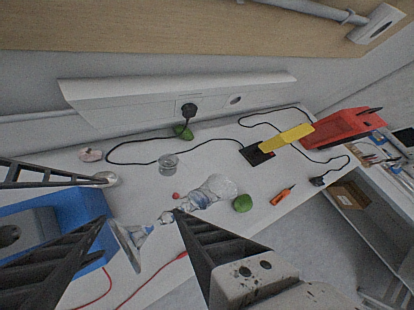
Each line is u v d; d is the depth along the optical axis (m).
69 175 0.092
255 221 0.451
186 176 0.459
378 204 1.397
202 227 0.092
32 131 0.308
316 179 0.558
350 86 0.934
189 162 0.484
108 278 0.291
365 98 1.145
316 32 0.318
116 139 0.455
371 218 1.504
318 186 0.587
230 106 0.435
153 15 0.181
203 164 0.495
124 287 0.309
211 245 0.068
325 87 0.761
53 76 0.219
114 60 0.229
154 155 0.463
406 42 0.587
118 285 0.308
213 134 0.567
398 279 1.212
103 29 0.176
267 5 0.221
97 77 0.243
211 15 0.206
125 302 0.297
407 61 0.864
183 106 0.336
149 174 0.432
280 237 1.277
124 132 0.450
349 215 1.376
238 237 0.077
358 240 1.476
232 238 0.080
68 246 0.065
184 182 0.449
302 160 0.632
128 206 0.380
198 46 0.245
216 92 0.334
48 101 0.255
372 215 1.483
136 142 0.467
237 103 0.433
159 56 0.251
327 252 1.328
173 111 0.346
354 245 1.437
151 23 0.188
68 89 0.219
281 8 0.234
